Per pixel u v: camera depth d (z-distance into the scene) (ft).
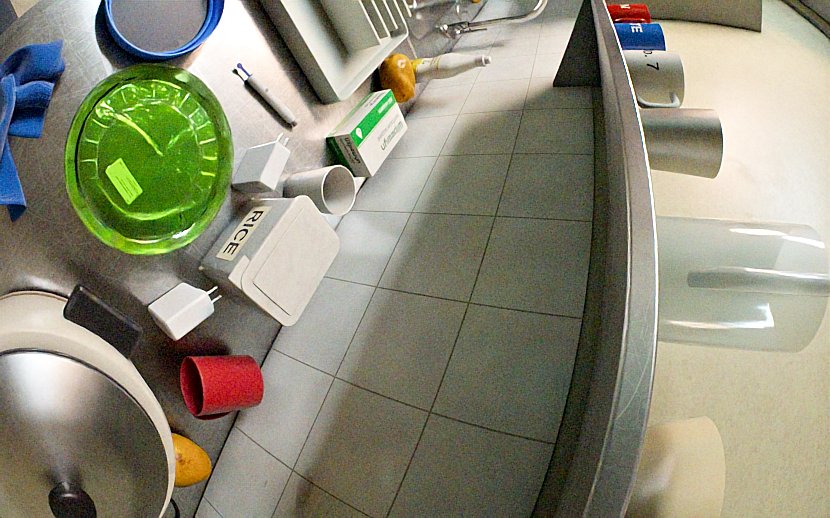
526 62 2.610
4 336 0.324
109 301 0.943
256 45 1.429
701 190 1.280
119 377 0.614
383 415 1.249
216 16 1.141
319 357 1.540
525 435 1.010
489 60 2.276
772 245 0.940
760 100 1.382
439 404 1.202
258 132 1.539
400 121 2.288
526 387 1.120
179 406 1.191
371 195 2.175
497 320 1.335
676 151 0.861
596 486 0.308
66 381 0.439
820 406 0.456
